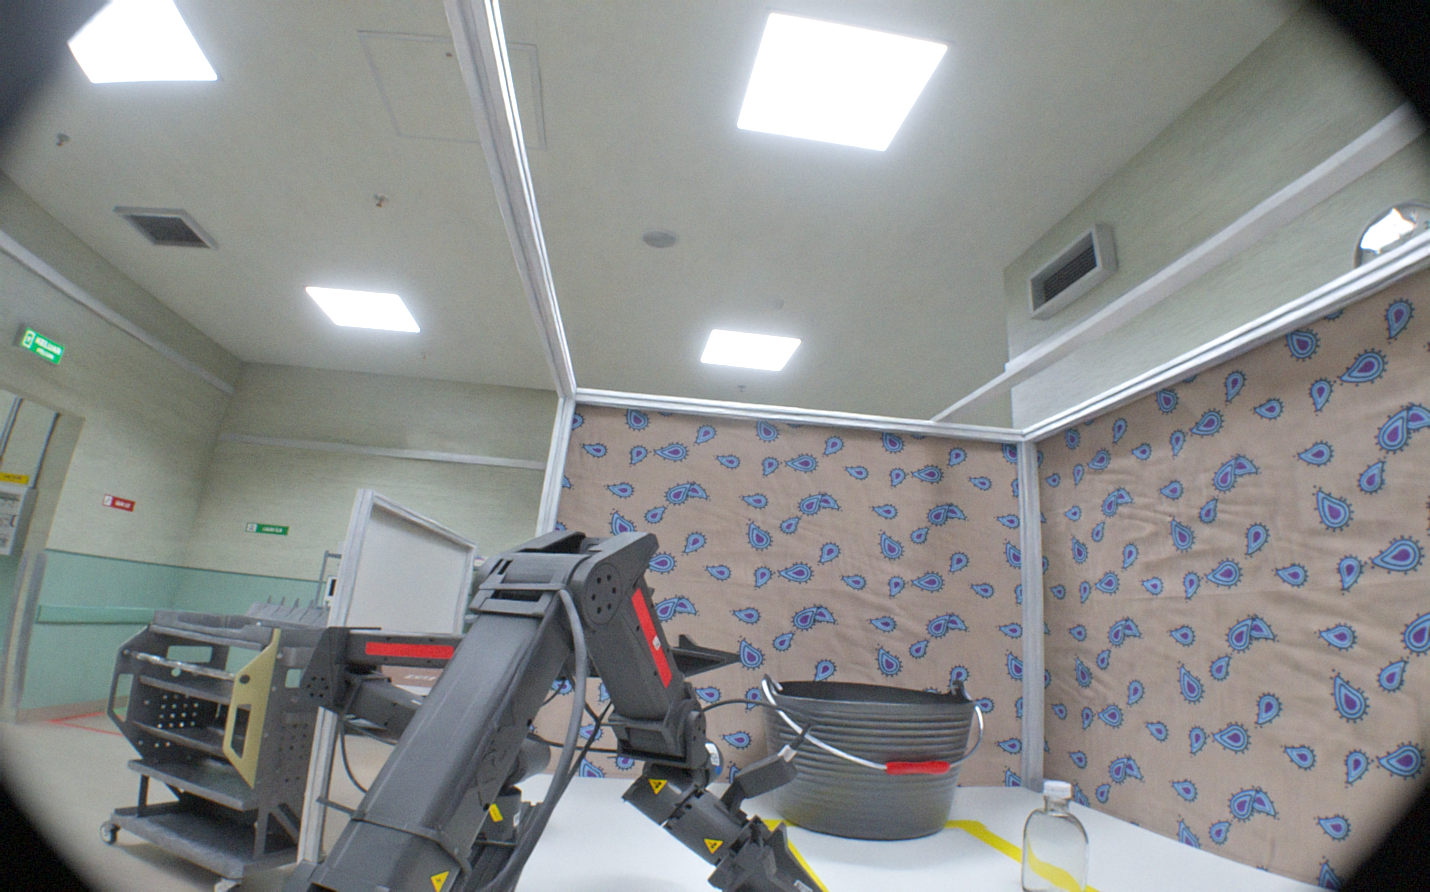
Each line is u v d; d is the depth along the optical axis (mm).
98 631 4088
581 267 3713
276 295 4248
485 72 513
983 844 901
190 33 2029
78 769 2778
